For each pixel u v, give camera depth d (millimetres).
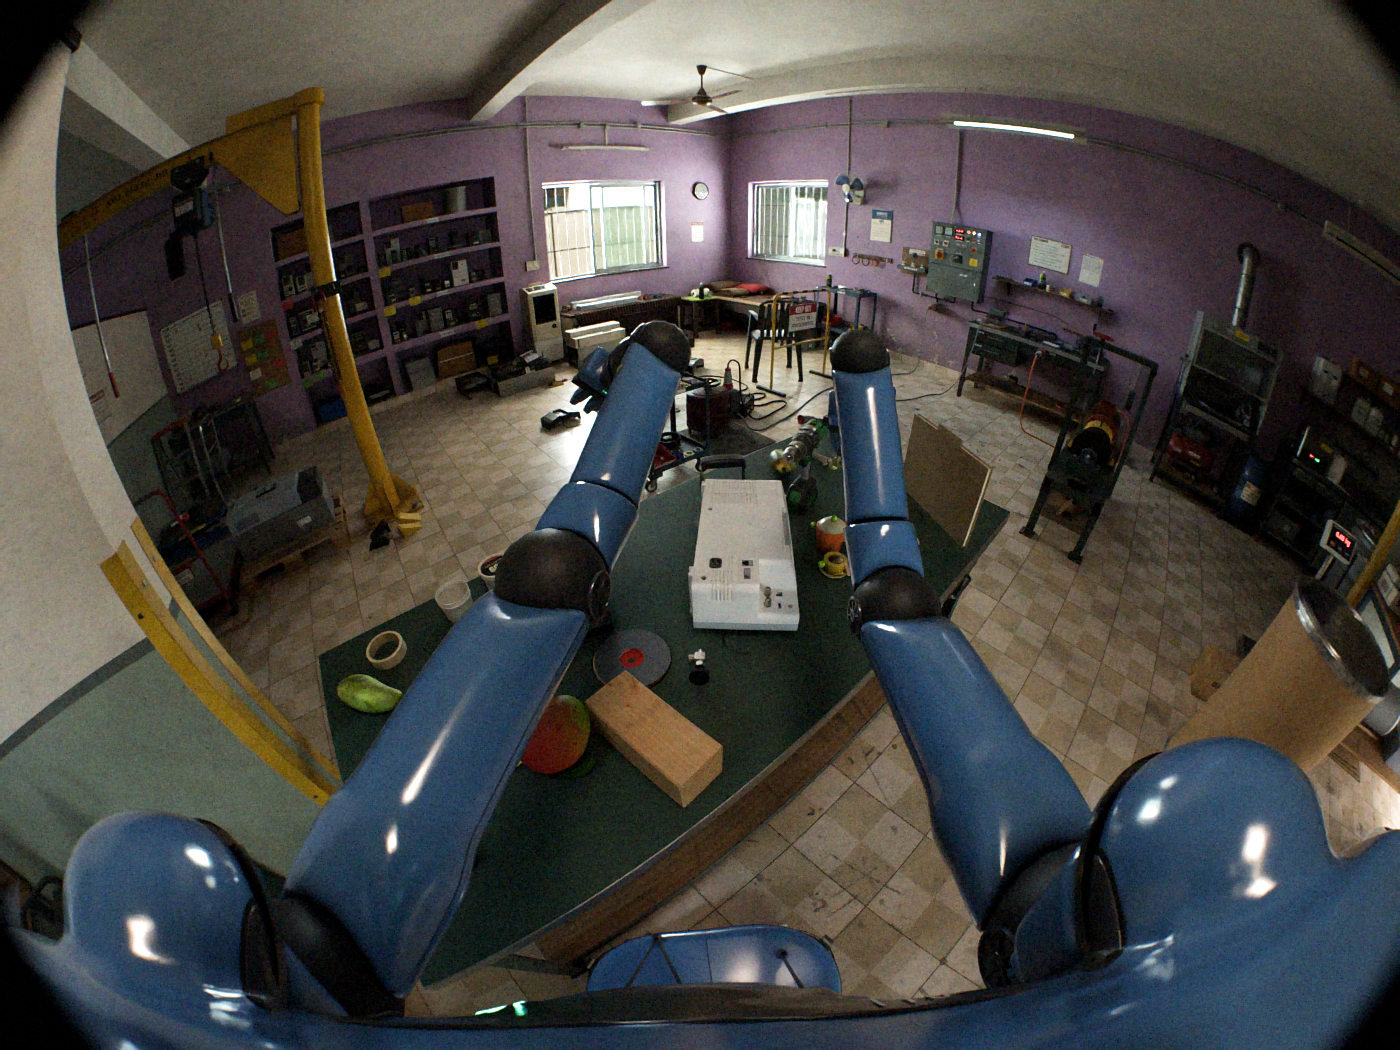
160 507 2041
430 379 4595
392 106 2700
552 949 790
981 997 74
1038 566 2230
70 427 183
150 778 323
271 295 2901
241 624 1770
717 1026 76
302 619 1866
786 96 3542
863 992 804
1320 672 533
